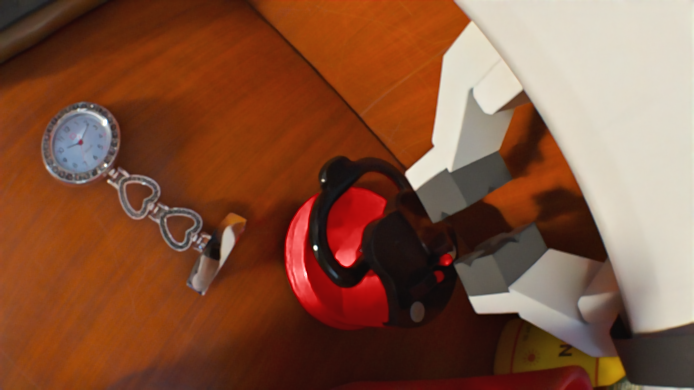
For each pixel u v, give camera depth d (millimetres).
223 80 128
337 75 164
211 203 113
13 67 66
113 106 95
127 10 103
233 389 97
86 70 88
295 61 157
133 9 105
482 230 197
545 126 128
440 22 119
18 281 59
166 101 110
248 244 118
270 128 138
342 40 147
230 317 106
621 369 124
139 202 96
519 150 144
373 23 133
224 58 131
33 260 65
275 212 129
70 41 84
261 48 146
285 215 132
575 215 151
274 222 128
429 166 69
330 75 166
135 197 95
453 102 54
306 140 149
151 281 92
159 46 111
